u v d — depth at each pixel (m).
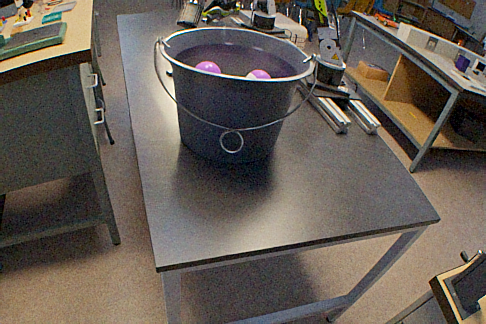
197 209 0.596
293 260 1.380
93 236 1.437
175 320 0.791
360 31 3.650
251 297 1.289
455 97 1.172
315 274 1.345
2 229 1.465
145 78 0.877
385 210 0.611
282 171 0.657
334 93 0.787
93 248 1.404
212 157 0.660
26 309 1.247
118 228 1.460
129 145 1.772
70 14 0.860
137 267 1.356
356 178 0.658
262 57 0.627
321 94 0.776
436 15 4.063
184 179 0.637
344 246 1.424
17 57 0.646
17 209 1.531
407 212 0.612
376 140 0.750
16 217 1.503
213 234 0.567
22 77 0.636
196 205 0.601
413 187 0.659
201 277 1.334
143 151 0.683
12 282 1.311
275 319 1.011
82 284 1.312
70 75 0.696
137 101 0.800
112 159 1.709
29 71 0.629
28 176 0.993
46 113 0.811
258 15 1.003
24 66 0.612
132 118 0.755
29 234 1.206
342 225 0.585
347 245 1.428
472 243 1.465
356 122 0.790
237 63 0.665
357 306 1.264
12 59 0.642
